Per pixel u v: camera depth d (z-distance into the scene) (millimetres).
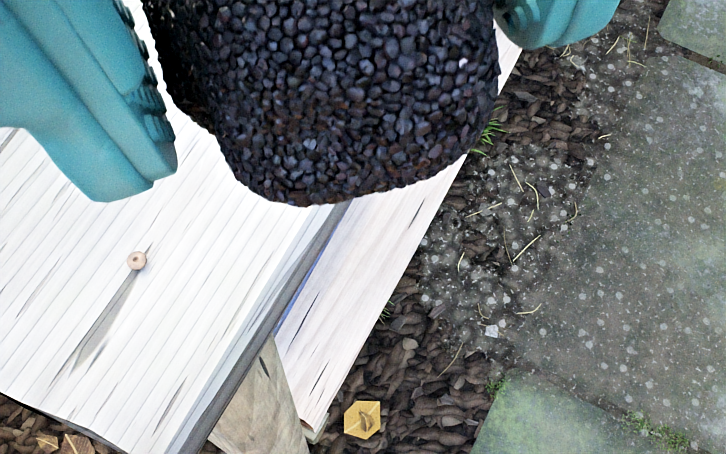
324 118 81
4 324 259
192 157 286
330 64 74
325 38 73
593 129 1243
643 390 1080
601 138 1237
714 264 1157
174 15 80
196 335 260
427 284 1132
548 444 1047
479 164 1212
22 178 280
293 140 84
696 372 1092
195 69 82
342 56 74
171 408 251
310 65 75
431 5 78
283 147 85
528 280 1137
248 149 85
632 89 1272
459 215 1177
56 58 64
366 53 75
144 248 272
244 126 83
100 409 250
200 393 253
